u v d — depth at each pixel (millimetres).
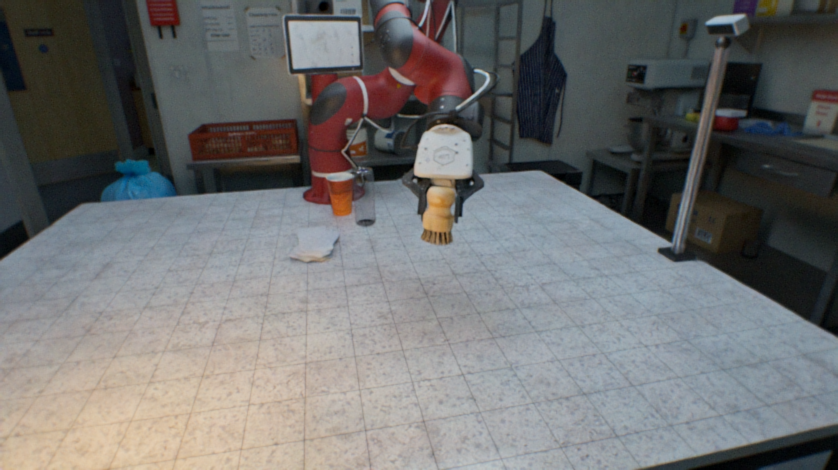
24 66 4536
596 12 3223
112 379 703
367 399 657
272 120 2978
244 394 670
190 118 3004
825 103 2175
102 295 947
